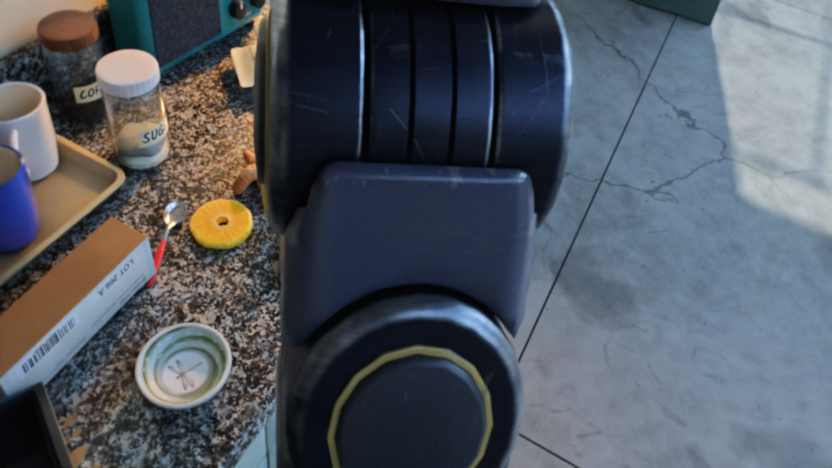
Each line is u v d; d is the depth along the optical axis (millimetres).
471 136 137
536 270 2086
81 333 714
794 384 1909
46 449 629
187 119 1001
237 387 718
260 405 707
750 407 1840
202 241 836
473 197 139
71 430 667
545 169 143
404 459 147
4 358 646
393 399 142
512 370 150
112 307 747
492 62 137
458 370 145
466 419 148
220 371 714
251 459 826
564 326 1953
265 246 854
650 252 2196
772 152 2643
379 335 140
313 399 142
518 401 153
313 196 134
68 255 732
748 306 2087
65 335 693
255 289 807
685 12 3283
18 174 755
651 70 2948
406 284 143
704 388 1865
